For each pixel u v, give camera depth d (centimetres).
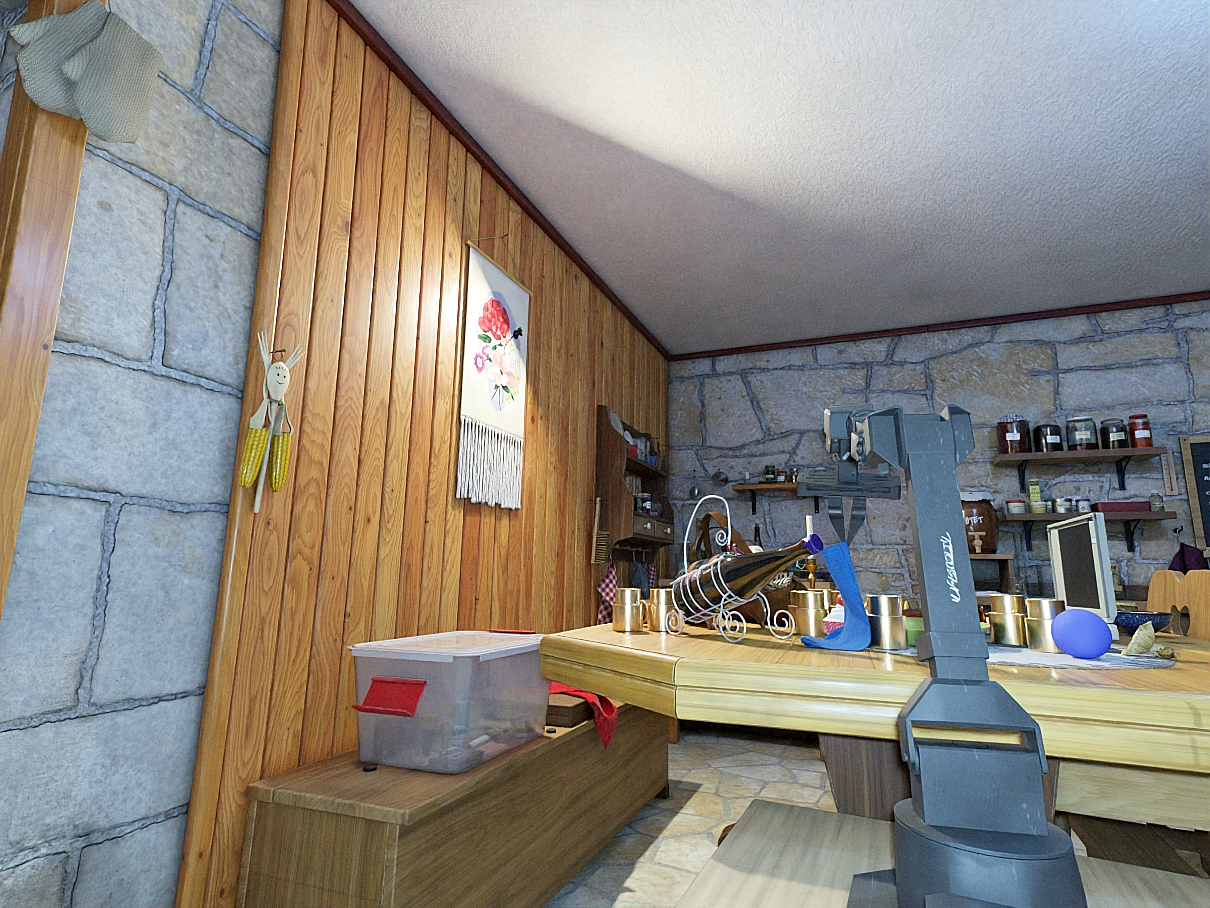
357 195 170.9
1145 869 66.7
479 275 221.3
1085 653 94.9
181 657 124.4
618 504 300.7
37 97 104.6
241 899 128.9
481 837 142.6
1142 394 334.0
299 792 127.5
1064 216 264.0
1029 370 354.4
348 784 132.1
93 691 111.0
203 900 123.3
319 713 150.2
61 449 108.3
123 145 120.3
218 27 140.1
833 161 230.1
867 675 77.5
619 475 303.0
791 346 402.1
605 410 311.7
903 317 364.8
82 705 109.4
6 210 104.3
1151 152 225.7
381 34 179.8
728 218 266.6
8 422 100.3
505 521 229.7
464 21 174.9
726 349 417.4
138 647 117.5
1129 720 68.4
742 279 320.6
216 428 133.3
